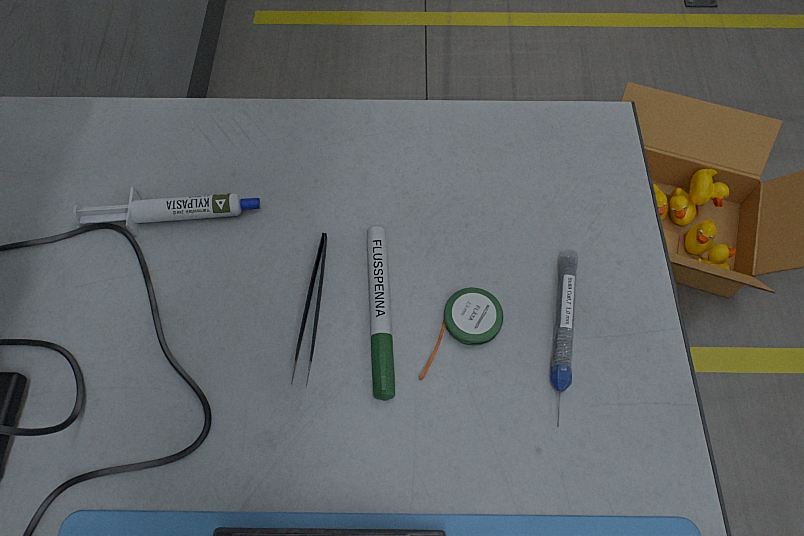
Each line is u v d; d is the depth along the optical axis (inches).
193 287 17.65
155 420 15.85
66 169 19.62
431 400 16.10
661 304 17.39
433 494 15.00
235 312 17.28
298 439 15.62
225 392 16.20
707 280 54.90
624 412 15.95
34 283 17.71
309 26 72.96
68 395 16.16
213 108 20.82
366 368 16.51
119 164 19.71
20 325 17.09
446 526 14.59
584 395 16.16
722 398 51.85
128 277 17.80
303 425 15.79
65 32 39.44
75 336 16.94
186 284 17.69
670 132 58.16
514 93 67.98
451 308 16.87
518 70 69.61
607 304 17.39
